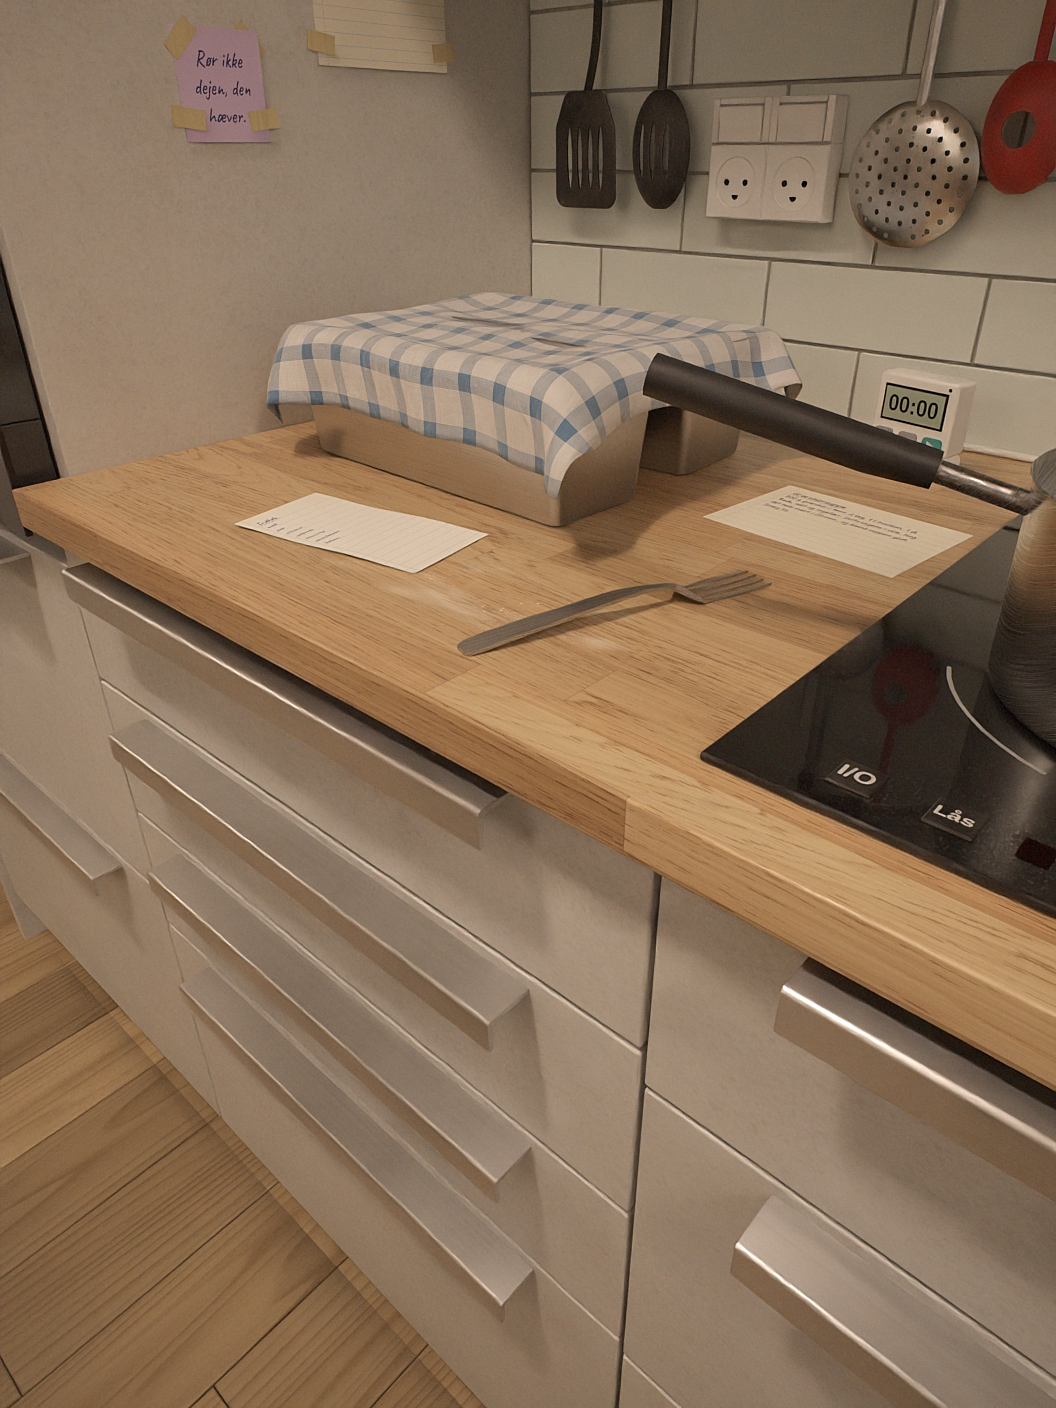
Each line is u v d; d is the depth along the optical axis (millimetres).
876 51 743
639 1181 536
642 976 460
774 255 860
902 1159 387
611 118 884
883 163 746
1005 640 426
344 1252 1107
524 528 648
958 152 712
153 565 602
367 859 612
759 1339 514
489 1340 804
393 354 673
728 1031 431
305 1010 707
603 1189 568
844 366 855
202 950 933
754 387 433
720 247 892
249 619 541
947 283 772
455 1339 865
